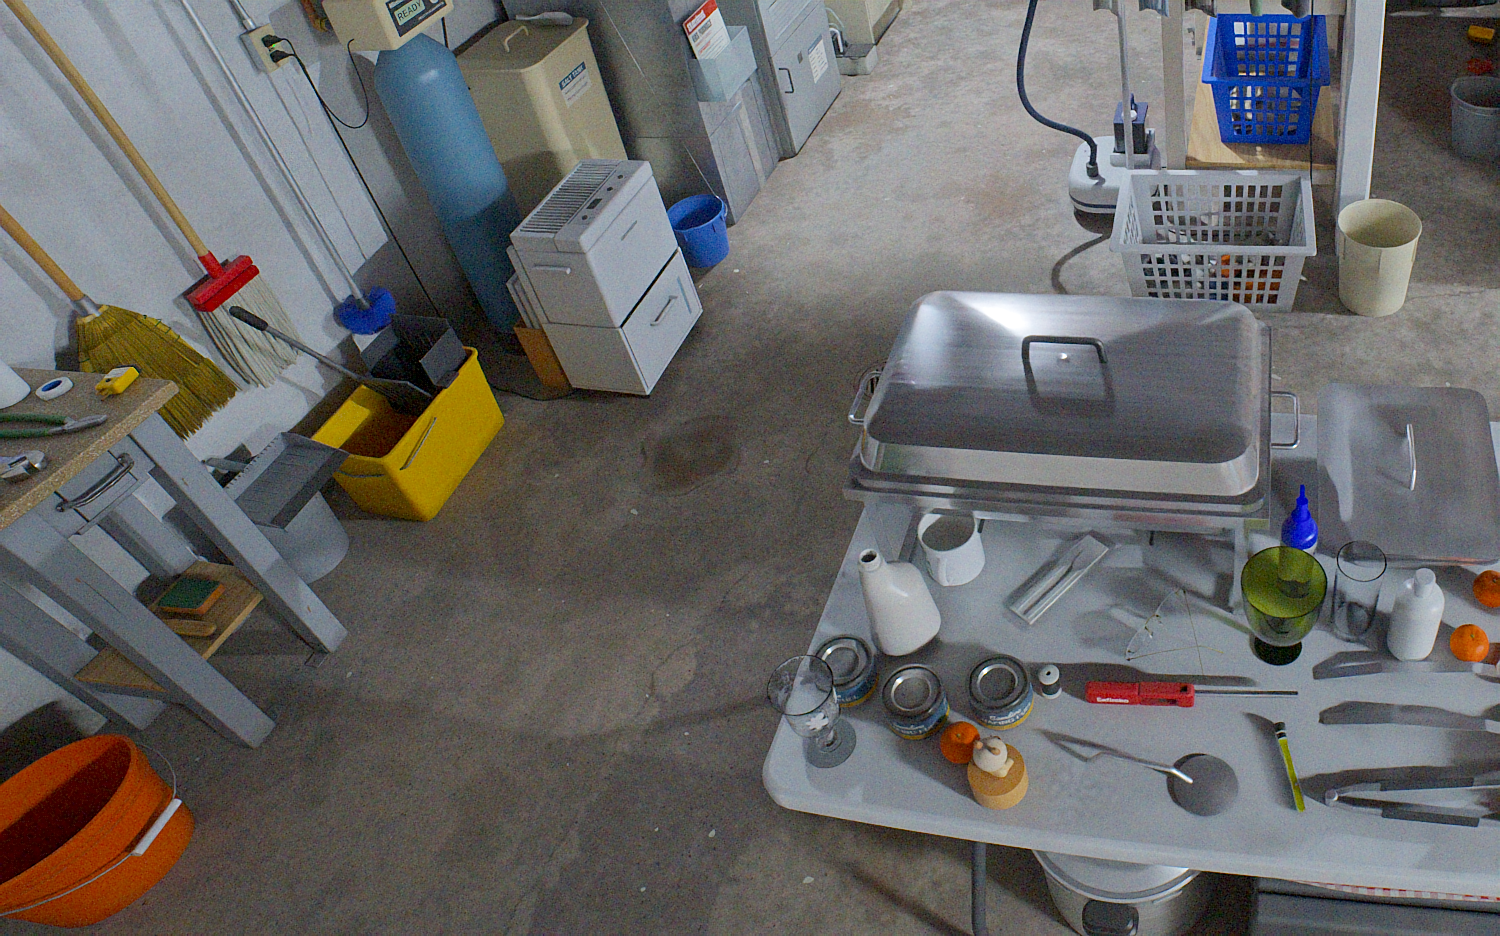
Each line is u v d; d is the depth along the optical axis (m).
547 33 3.177
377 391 2.695
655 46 3.299
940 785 1.254
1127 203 3.163
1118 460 1.310
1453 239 3.303
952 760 1.262
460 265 3.277
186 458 1.950
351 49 2.547
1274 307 3.076
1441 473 1.455
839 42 4.519
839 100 4.393
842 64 4.552
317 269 2.709
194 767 2.079
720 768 2.036
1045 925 1.752
